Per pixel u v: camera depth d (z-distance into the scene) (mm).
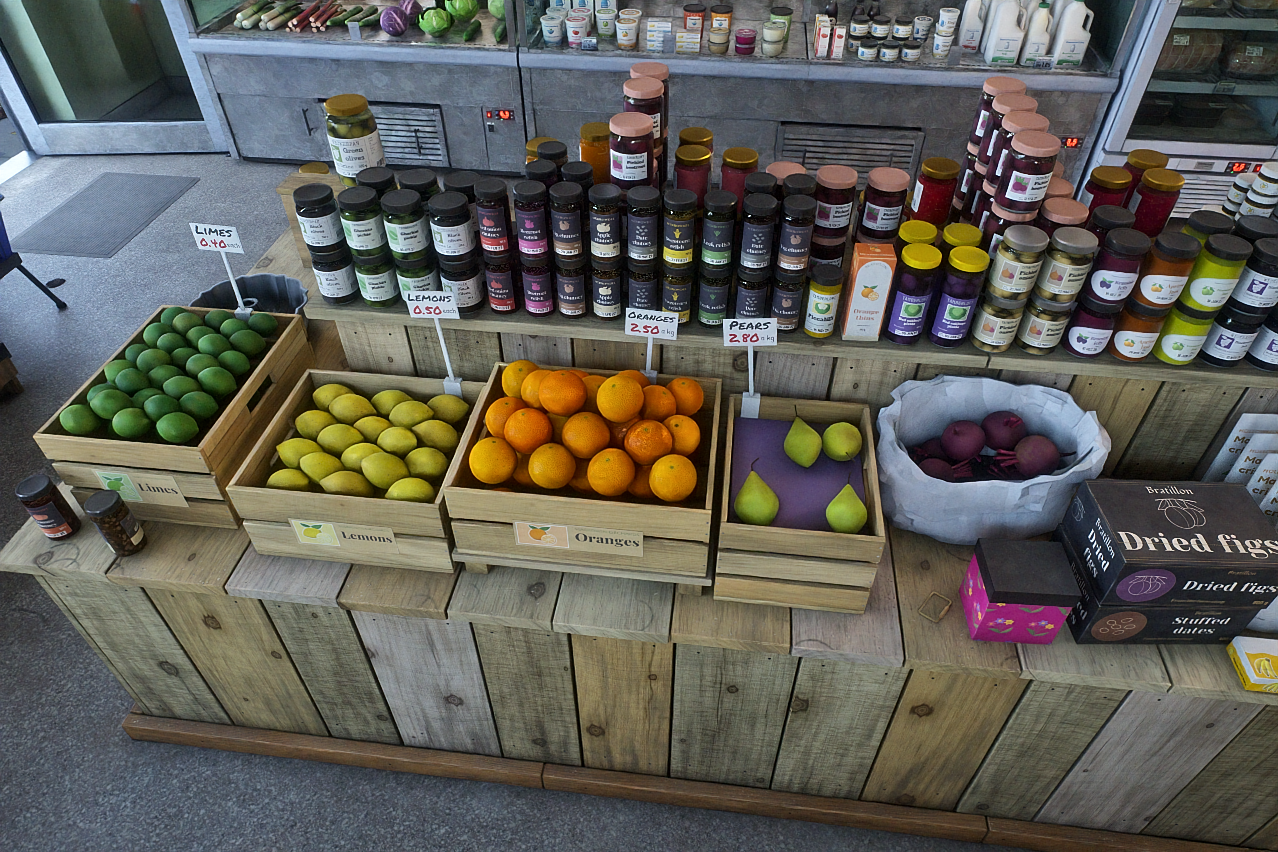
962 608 1383
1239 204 1423
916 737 1522
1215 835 1634
